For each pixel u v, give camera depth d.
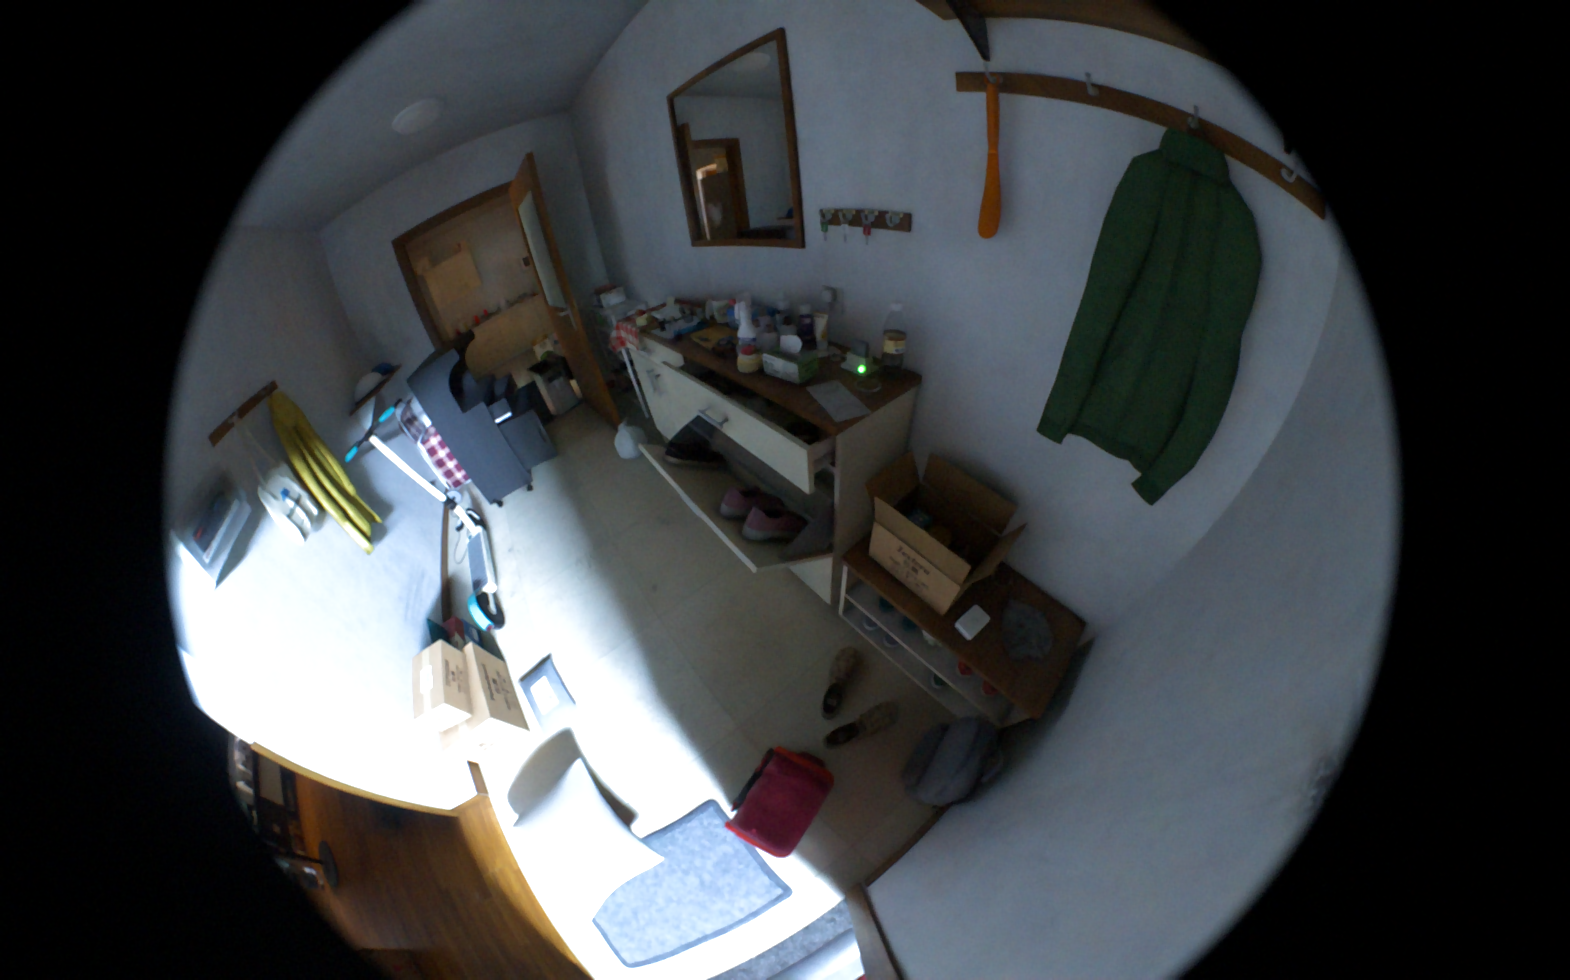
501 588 1.618
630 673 1.300
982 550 0.955
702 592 1.552
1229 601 0.258
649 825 0.878
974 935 0.216
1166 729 0.257
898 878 0.592
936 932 0.280
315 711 0.299
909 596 0.974
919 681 1.150
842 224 0.769
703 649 1.366
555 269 1.565
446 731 0.830
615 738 1.108
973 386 0.811
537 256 1.781
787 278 1.091
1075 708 0.616
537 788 0.926
